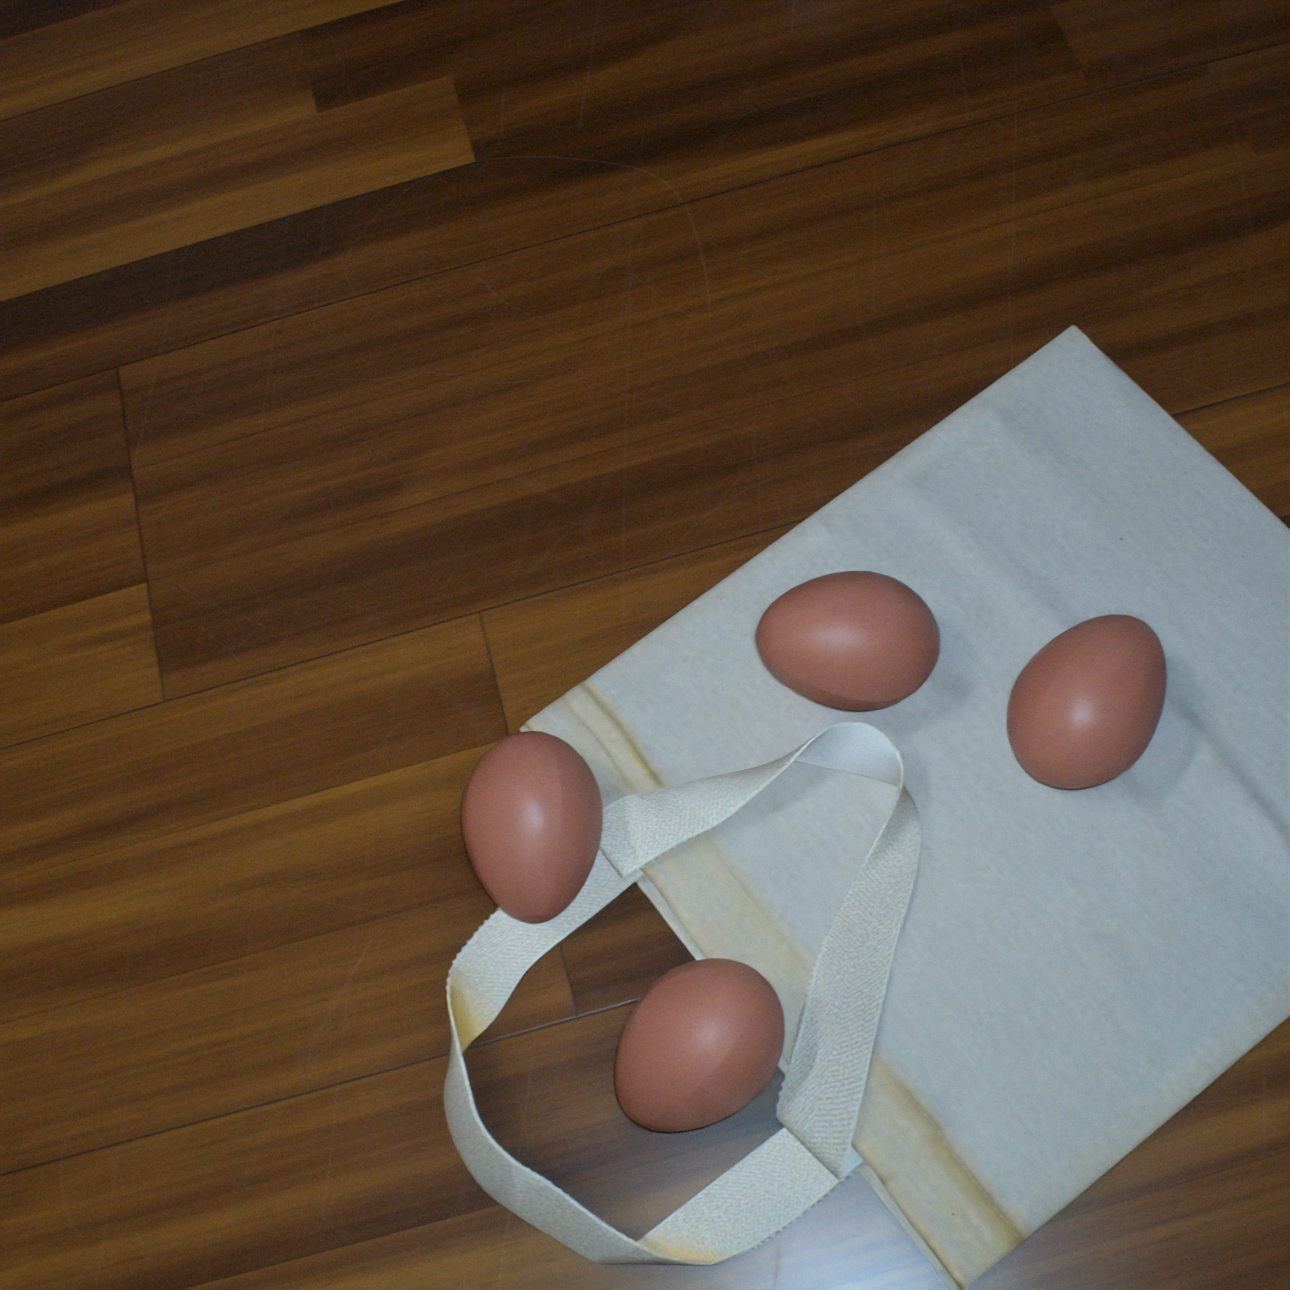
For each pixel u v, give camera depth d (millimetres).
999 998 657
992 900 673
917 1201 629
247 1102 681
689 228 832
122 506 804
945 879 679
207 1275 654
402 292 836
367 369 820
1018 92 844
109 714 760
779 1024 626
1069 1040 648
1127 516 736
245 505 796
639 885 698
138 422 823
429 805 724
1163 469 745
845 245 817
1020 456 752
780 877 686
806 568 743
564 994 684
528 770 663
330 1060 684
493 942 691
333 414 812
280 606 772
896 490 755
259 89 904
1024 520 741
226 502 798
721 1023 612
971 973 662
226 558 786
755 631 733
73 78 925
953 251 809
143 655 770
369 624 763
